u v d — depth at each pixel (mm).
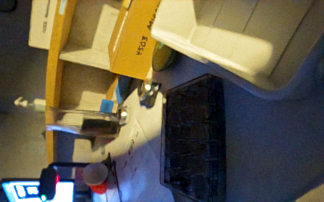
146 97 269
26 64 1554
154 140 256
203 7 187
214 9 171
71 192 662
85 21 498
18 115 1841
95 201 666
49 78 420
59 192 630
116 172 415
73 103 673
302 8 88
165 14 180
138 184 283
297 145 86
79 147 847
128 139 355
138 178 286
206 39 178
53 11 371
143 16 243
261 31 117
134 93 375
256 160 110
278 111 102
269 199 94
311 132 80
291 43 95
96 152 757
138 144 305
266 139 106
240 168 120
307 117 83
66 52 433
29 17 1304
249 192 108
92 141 856
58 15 336
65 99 646
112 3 495
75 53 456
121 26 276
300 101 89
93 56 498
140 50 282
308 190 77
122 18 288
